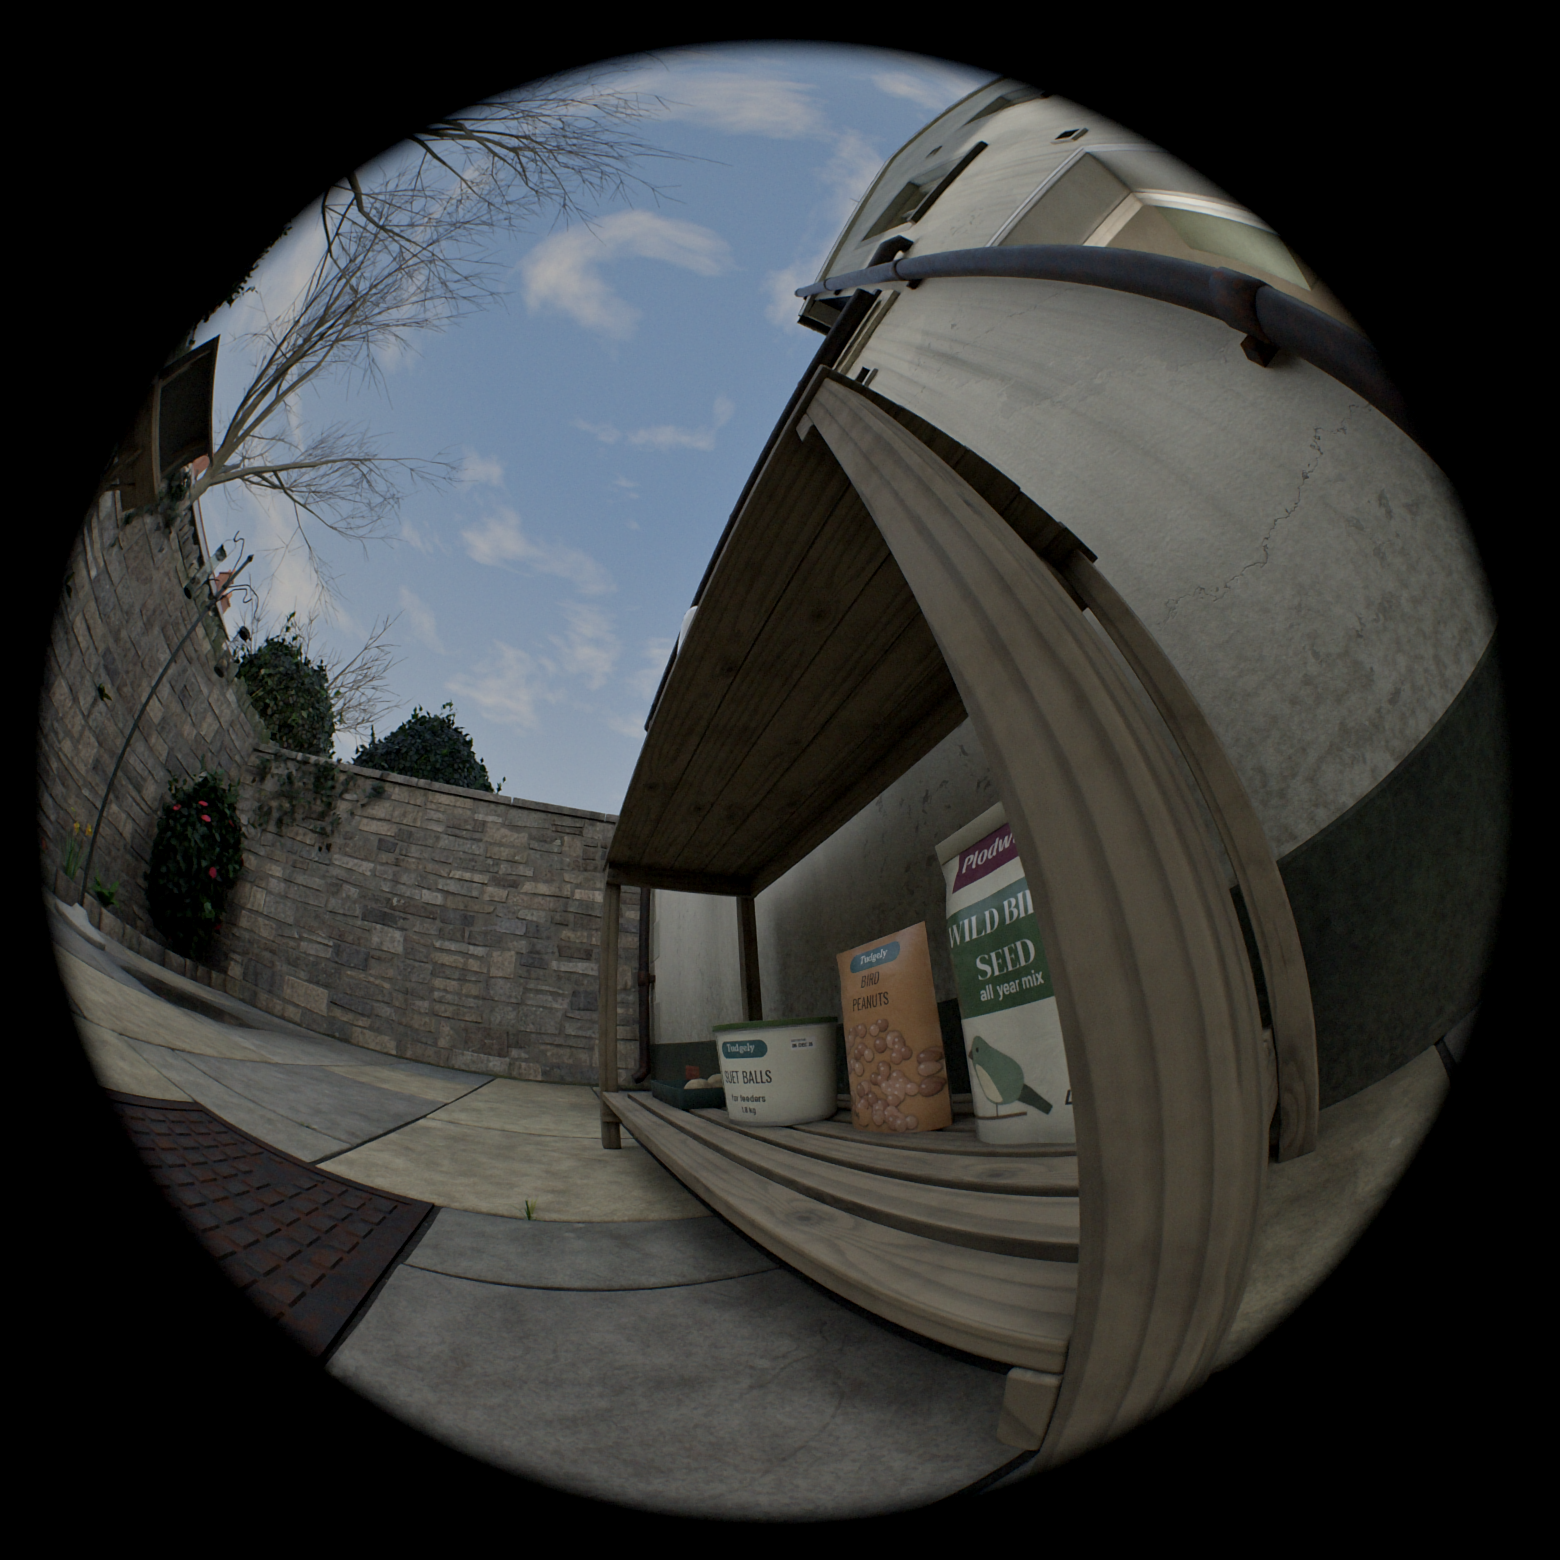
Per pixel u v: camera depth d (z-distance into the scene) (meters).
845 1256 0.131
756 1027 0.560
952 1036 0.669
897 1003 0.452
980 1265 0.097
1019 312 0.633
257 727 2.061
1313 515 0.201
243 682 1.766
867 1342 0.145
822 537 0.488
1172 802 0.079
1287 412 0.170
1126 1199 0.050
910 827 0.896
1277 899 0.226
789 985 1.209
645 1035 2.514
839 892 1.082
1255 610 0.317
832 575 0.535
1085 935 0.088
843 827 1.119
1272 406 0.190
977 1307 0.068
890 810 0.964
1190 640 0.412
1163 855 0.074
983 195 0.593
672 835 1.091
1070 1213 0.113
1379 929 0.134
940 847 0.468
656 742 0.788
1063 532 0.468
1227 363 0.226
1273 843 0.292
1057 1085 0.234
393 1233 0.180
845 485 0.432
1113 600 0.434
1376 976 0.121
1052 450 0.619
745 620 0.586
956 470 0.411
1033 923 0.295
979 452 0.810
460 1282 0.152
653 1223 0.404
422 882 2.461
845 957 0.571
